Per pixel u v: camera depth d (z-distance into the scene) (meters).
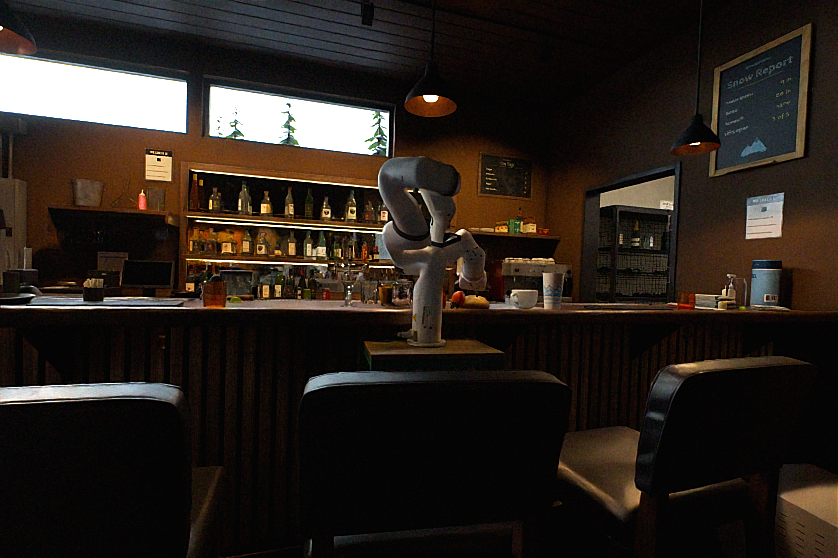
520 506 0.650
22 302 1.274
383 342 1.297
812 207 2.219
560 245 4.332
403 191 1.157
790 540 1.496
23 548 0.467
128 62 3.390
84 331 1.399
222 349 1.538
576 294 4.066
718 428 0.753
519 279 4.080
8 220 3.101
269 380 1.571
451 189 1.155
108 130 3.356
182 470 0.511
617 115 3.599
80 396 0.456
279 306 1.467
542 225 4.585
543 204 4.579
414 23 3.023
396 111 4.053
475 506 0.632
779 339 2.355
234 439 1.541
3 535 0.456
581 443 1.090
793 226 2.302
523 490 0.644
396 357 1.119
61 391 0.464
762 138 2.460
